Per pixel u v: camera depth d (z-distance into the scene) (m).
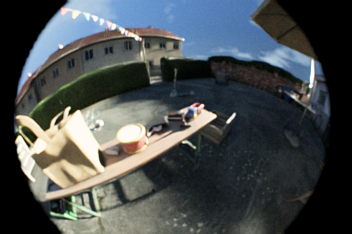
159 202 0.512
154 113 1.774
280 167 0.443
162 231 0.292
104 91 3.219
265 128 1.076
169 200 0.528
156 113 1.767
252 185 0.469
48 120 1.374
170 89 3.406
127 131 0.430
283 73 2.329
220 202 0.448
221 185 0.577
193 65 5.737
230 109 1.741
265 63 3.287
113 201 0.457
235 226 0.216
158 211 0.444
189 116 0.631
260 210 0.223
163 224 0.347
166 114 1.705
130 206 0.454
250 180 0.519
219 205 0.428
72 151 0.191
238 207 0.354
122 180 0.660
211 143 1.020
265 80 3.678
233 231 0.182
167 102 2.227
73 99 2.288
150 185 0.644
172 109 1.870
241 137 1.023
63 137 0.150
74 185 0.182
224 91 3.018
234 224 0.236
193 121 0.622
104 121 1.658
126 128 0.453
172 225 0.339
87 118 1.902
